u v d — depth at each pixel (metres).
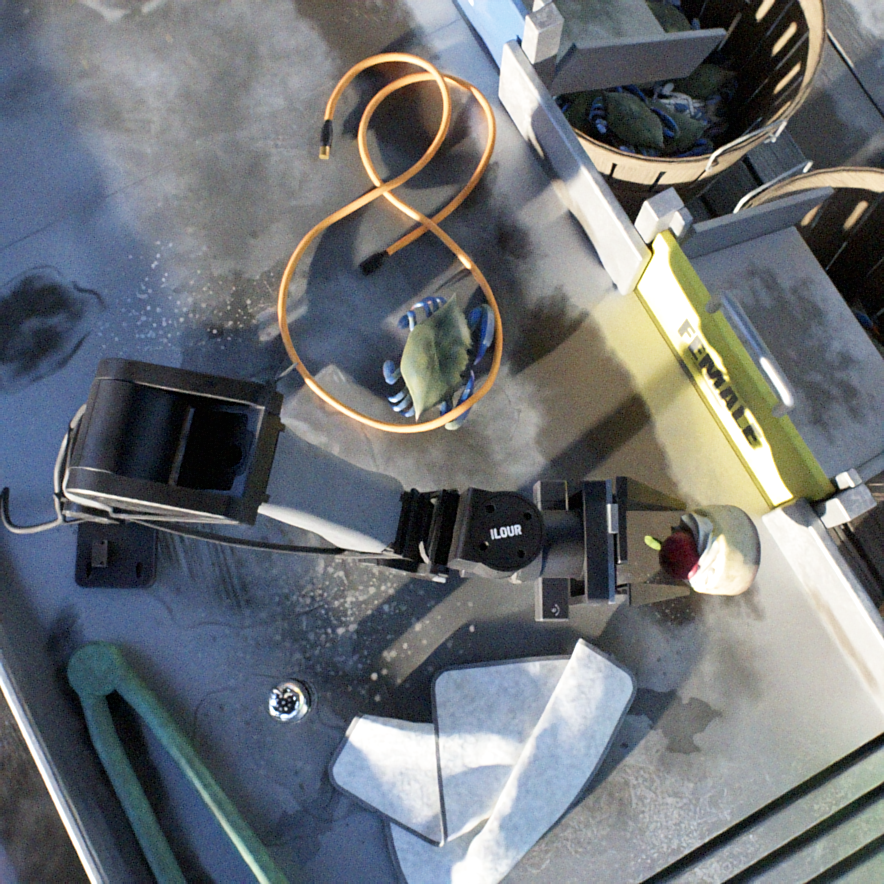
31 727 0.937
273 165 1.087
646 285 1.034
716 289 1.105
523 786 0.940
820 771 1.052
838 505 0.870
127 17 1.121
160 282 1.060
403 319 1.036
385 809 0.951
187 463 0.654
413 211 1.063
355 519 0.747
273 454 0.650
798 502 0.920
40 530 0.933
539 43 0.974
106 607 0.993
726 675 0.986
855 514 0.867
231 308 1.055
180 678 0.980
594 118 1.597
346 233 1.072
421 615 0.994
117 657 0.964
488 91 1.107
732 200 1.709
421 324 1.026
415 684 0.981
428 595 0.998
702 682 0.984
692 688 0.983
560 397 1.039
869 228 1.505
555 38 0.981
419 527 0.823
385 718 0.963
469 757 0.957
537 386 1.041
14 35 1.115
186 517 0.647
